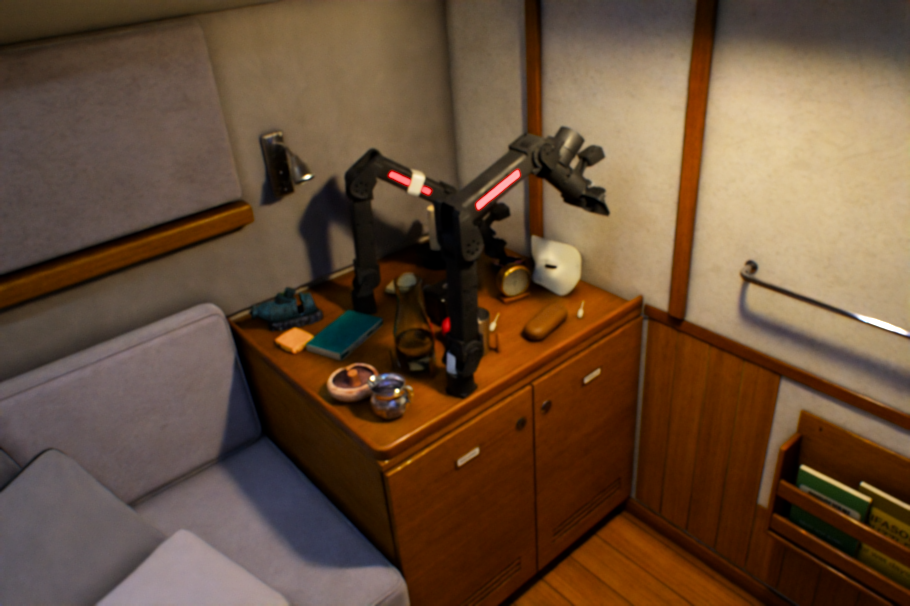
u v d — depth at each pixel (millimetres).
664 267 1774
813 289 1489
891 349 1410
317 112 1879
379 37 1924
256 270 1921
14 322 1570
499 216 1944
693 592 1982
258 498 1769
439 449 1513
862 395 1490
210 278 1840
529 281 1938
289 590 1528
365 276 1876
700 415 1864
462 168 2252
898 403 1441
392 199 2141
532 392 1675
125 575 1446
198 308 1805
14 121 1402
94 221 1564
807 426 1618
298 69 1803
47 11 1290
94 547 1430
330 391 1592
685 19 1482
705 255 1666
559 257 2012
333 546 1623
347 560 1587
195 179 1679
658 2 1515
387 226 2164
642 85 1623
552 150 1474
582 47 1713
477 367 1567
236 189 1757
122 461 1719
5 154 1411
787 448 1603
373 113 1994
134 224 1623
